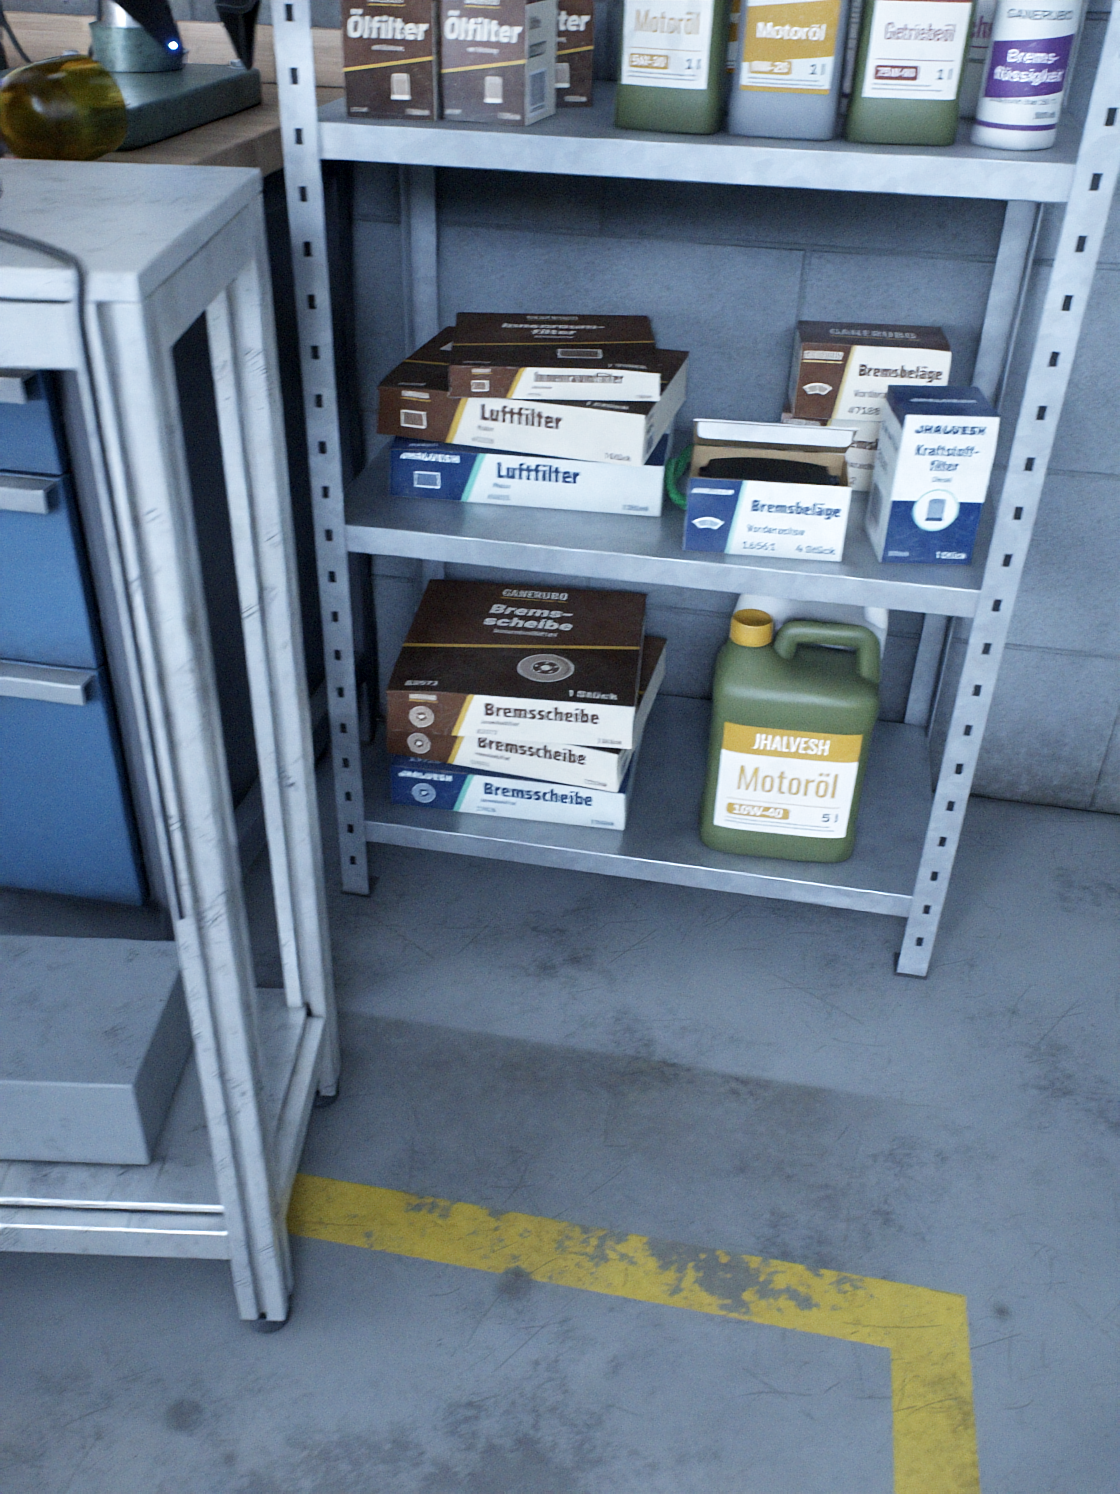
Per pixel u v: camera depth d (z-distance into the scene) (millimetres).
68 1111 1146
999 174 1147
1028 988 1615
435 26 1214
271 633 1125
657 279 1650
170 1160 1188
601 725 1588
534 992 1589
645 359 1464
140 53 1360
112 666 1306
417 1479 1107
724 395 1711
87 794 1378
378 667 2037
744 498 1375
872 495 1445
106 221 801
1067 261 1170
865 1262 1290
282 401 1611
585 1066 1493
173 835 905
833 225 1578
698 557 1401
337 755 1617
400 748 1680
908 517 1371
